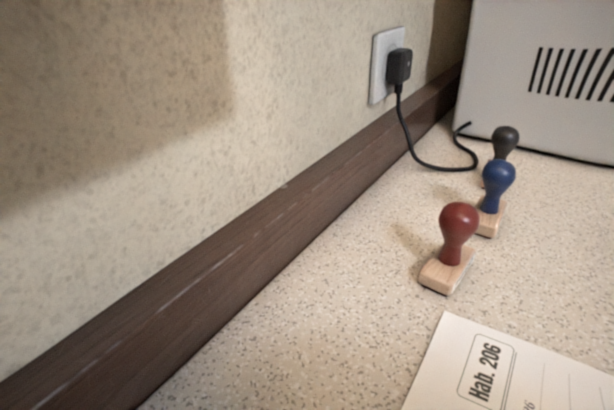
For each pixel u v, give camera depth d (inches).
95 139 8.36
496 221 15.39
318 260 14.75
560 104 20.11
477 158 21.16
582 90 19.29
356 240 15.74
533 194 18.40
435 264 13.34
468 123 23.34
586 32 18.28
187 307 10.55
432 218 16.94
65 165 7.96
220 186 12.18
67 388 7.98
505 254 14.75
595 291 12.90
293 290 13.44
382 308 12.65
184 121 10.27
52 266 8.33
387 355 11.14
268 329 12.04
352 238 15.86
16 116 6.91
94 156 8.46
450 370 10.51
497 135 17.96
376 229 16.35
